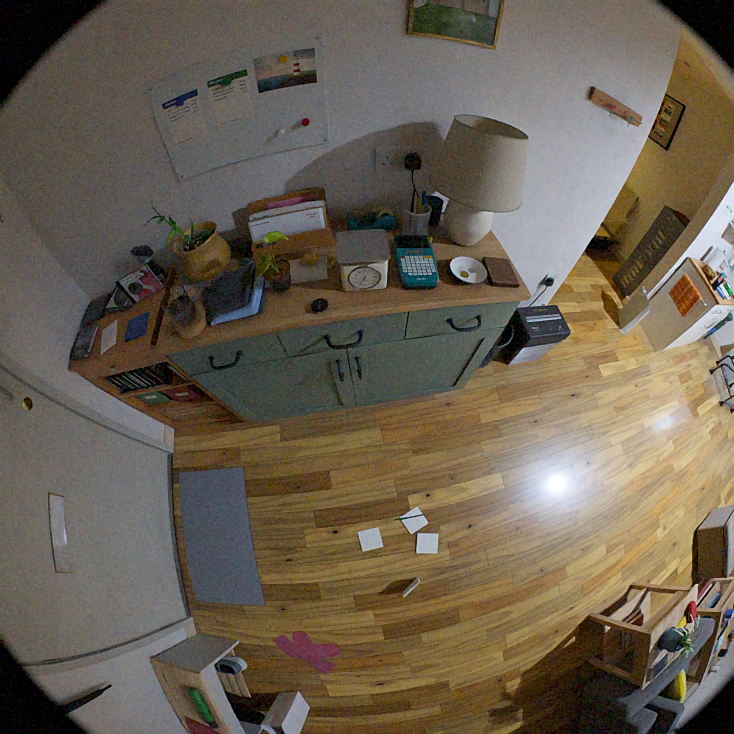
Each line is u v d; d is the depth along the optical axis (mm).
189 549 1107
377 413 1480
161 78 272
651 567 993
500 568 1128
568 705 593
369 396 1284
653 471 1291
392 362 1020
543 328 1326
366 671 879
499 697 743
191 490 1250
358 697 790
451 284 746
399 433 1436
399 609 1049
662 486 1236
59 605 243
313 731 629
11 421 333
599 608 941
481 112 561
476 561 1152
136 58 171
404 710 743
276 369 894
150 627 619
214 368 735
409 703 769
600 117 495
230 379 907
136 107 307
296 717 593
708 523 930
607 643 709
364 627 1002
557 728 480
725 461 1230
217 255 702
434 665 893
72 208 437
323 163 677
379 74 448
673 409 1485
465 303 737
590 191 811
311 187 744
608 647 693
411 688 823
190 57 259
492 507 1270
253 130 520
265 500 1267
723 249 1016
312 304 694
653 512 1167
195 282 749
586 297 1908
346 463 1365
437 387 1343
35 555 260
